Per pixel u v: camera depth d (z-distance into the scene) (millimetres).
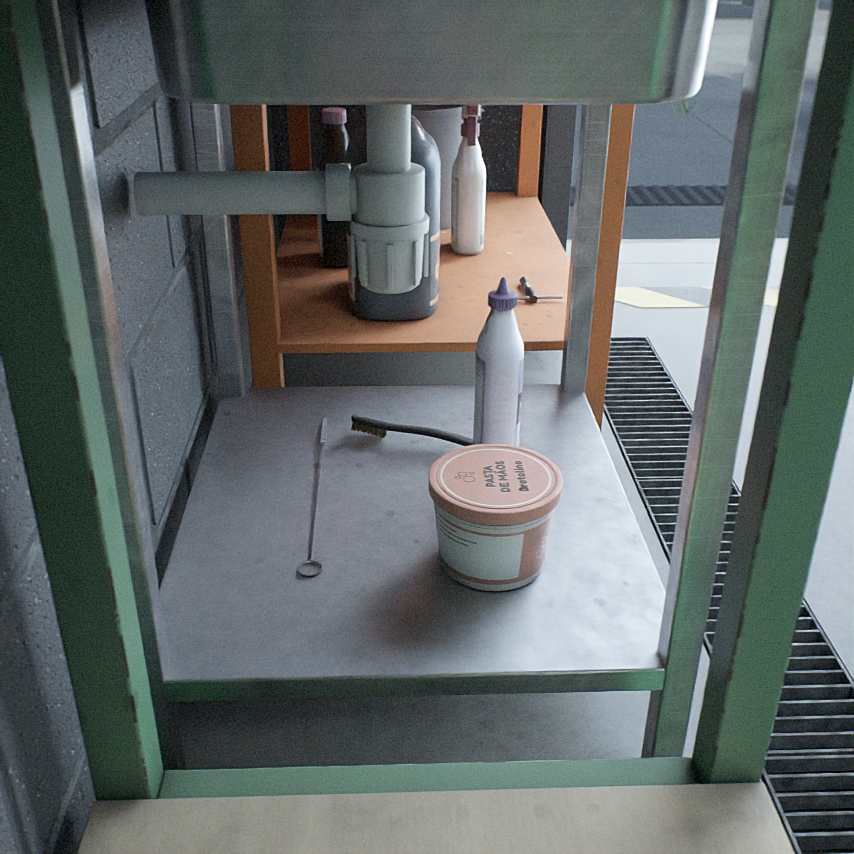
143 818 690
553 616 909
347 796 708
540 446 1189
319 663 852
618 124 1233
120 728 676
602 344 1375
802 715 1067
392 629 892
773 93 622
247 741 1004
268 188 903
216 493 1091
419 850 668
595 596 936
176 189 900
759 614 651
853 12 486
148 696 705
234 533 1024
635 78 653
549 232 1811
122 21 907
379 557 988
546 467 954
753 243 668
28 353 543
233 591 939
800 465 598
